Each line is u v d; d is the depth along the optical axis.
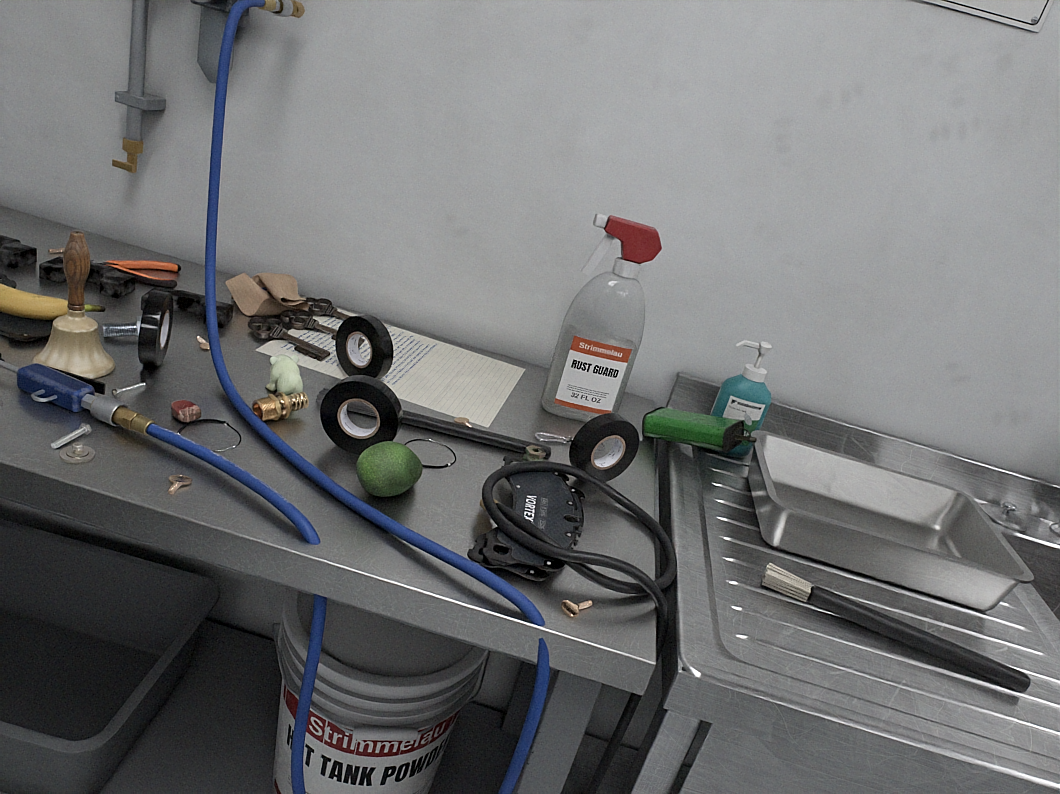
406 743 1.105
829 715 0.692
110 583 1.403
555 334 1.254
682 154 1.129
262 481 0.757
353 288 1.273
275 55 1.158
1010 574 0.897
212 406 0.895
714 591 0.831
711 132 1.113
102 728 1.270
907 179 1.100
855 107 1.076
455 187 1.192
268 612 1.543
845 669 0.767
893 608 0.889
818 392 1.228
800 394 1.233
